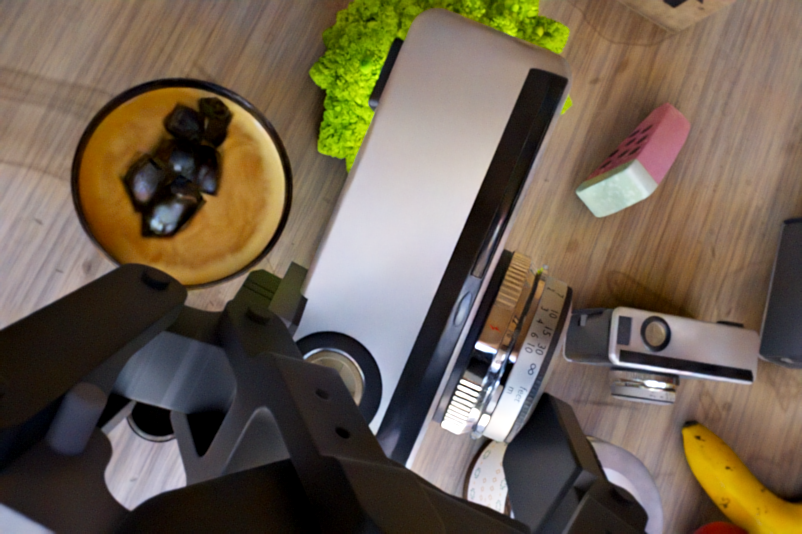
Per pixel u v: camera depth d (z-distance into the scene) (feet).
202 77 1.617
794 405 2.015
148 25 1.592
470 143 0.536
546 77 0.525
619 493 0.497
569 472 0.529
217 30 1.635
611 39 1.942
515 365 0.579
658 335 1.662
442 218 0.536
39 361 0.321
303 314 0.545
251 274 0.568
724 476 1.806
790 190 2.076
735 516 1.826
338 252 0.543
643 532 0.476
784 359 1.915
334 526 0.311
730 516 1.835
